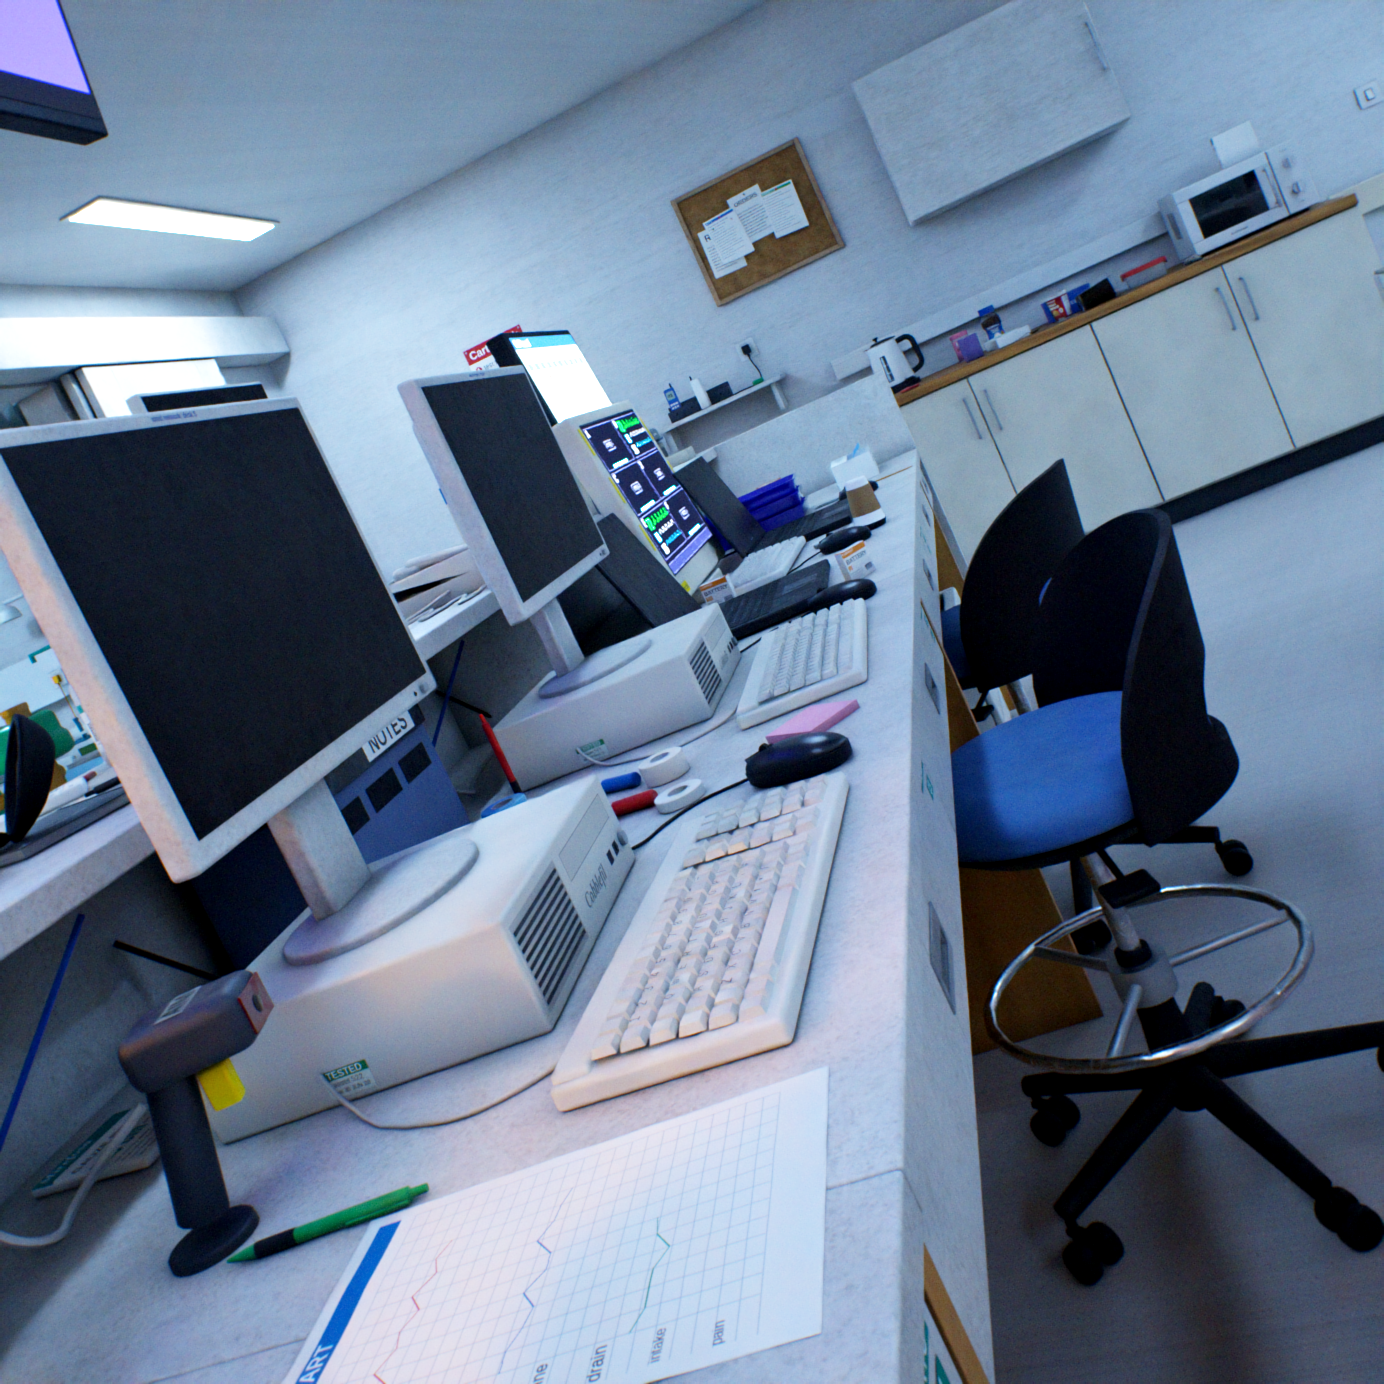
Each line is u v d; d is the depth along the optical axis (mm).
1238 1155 1753
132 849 1071
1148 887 1526
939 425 5317
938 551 3667
